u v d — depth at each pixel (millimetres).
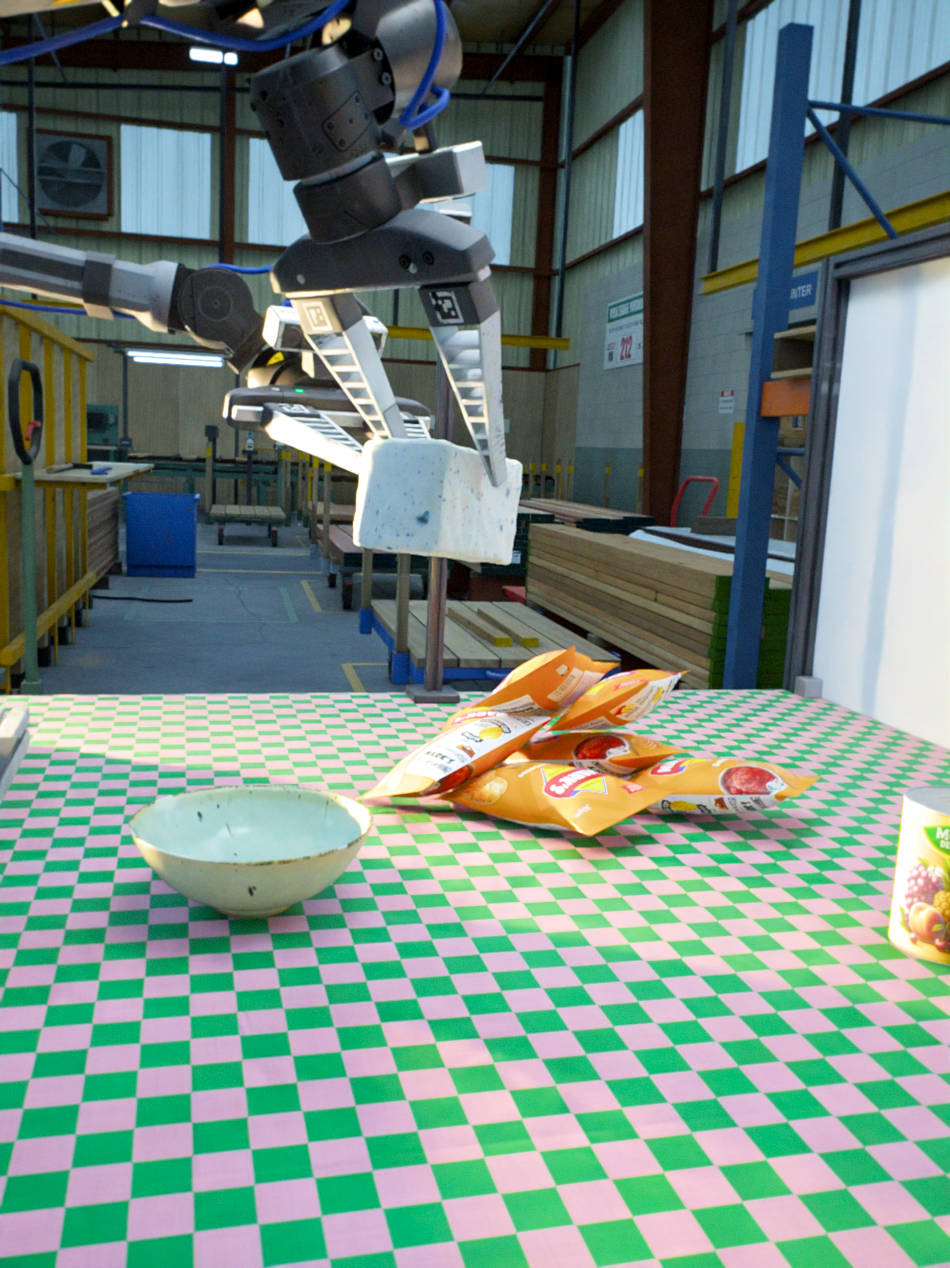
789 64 3222
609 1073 592
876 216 3389
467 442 18806
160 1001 645
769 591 3720
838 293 1534
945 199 6213
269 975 683
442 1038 619
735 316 11803
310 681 5102
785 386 3231
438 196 644
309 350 859
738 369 11719
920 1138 547
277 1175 496
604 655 4189
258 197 17623
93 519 7360
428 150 645
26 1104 540
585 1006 663
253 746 1196
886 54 9409
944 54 8637
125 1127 526
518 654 4122
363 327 697
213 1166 500
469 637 4450
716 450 12228
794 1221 483
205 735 1231
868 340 1490
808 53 3229
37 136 16695
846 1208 493
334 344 713
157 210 17354
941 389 1347
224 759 1142
